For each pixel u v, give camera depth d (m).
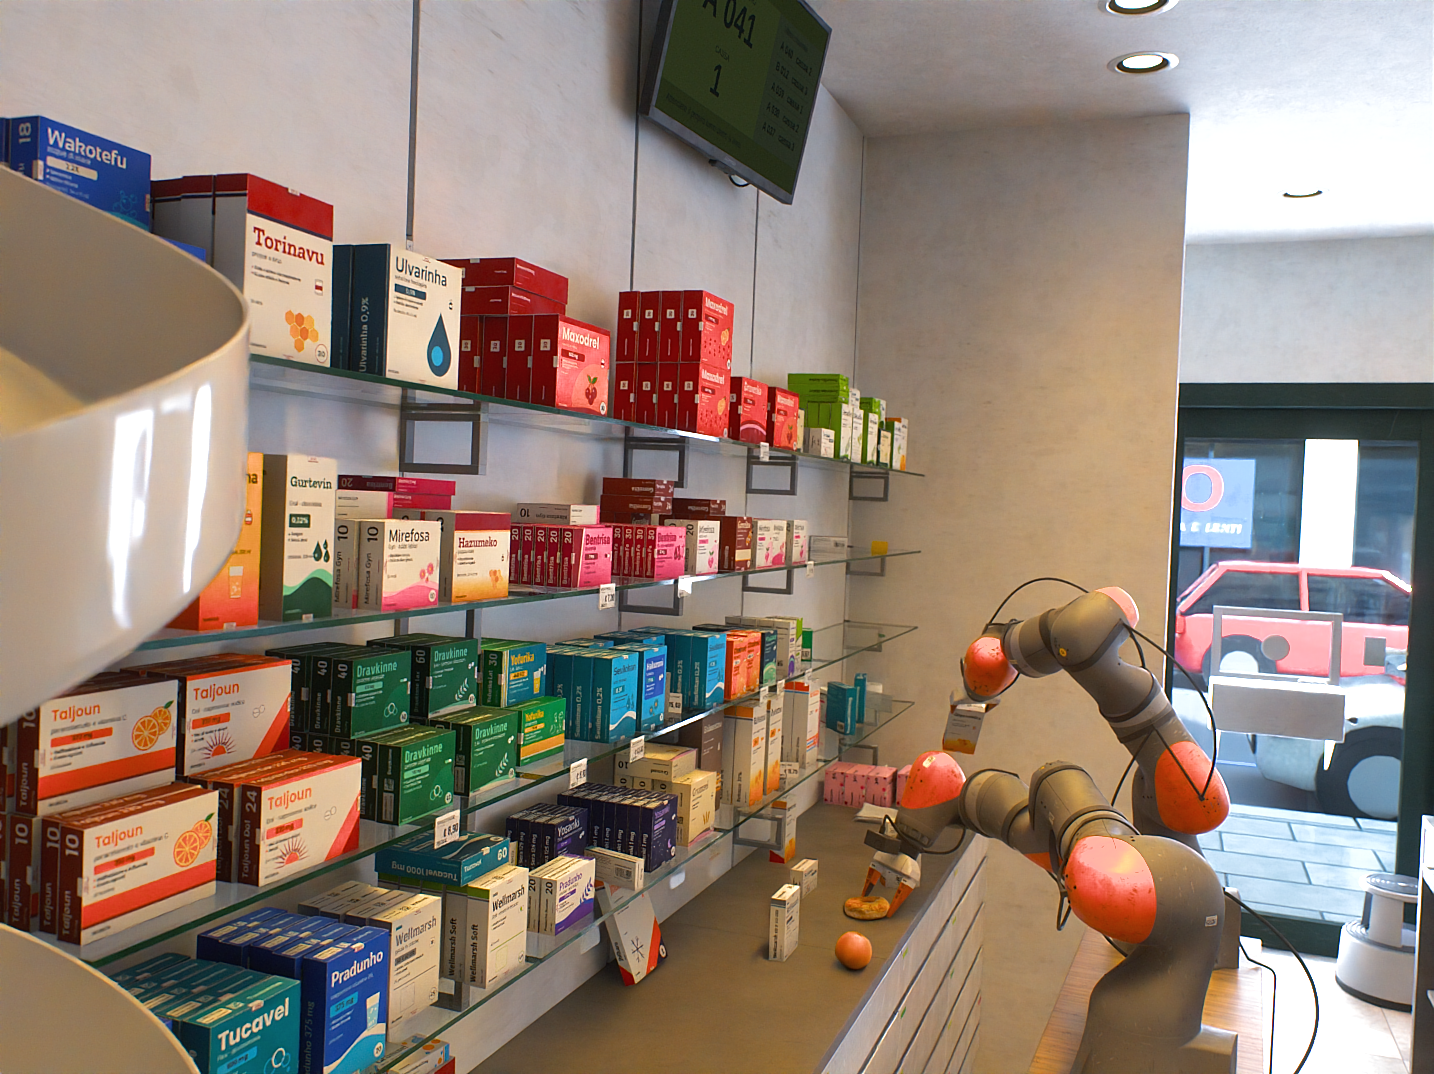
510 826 1.842
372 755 1.311
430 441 1.687
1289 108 3.430
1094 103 3.449
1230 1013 2.351
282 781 1.104
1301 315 5.025
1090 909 1.887
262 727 1.197
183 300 0.832
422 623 1.688
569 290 2.045
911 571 3.813
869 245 3.848
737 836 2.947
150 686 1.054
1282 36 2.926
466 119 1.734
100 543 0.572
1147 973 1.908
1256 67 3.131
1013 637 2.789
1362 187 4.200
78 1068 0.878
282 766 1.158
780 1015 2.099
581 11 2.040
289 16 1.389
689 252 2.526
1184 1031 1.870
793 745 2.757
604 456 2.197
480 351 1.609
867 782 3.570
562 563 1.648
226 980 1.152
